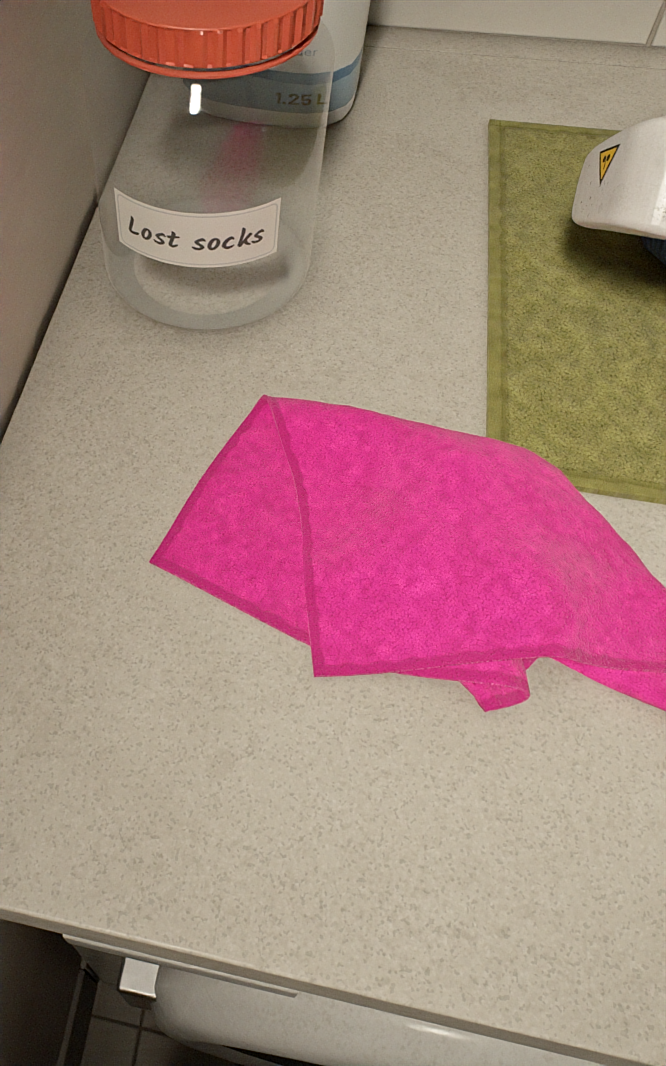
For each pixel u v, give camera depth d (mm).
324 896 325
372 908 323
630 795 343
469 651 367
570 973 308
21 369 488
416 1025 506
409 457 416
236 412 466
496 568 377
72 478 444
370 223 555
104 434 460
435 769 352
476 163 589
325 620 388
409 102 634
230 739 362
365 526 407
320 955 314
